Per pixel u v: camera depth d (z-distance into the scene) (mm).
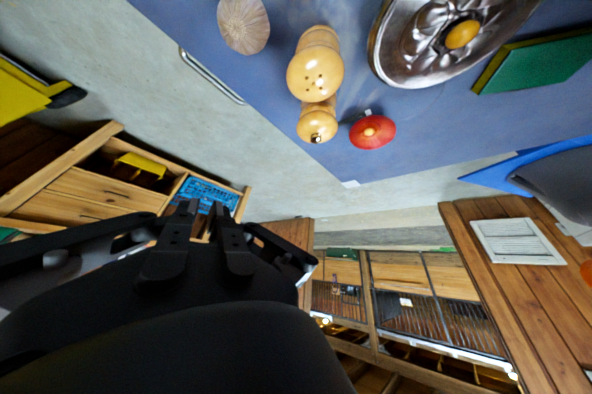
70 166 868
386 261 4547
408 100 262
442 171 1223
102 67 766
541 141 307
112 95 900
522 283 1134
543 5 163
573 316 972
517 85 211
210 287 62
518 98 243
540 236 1151
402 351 4609
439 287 3748
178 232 81
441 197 1587
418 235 2939
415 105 268
